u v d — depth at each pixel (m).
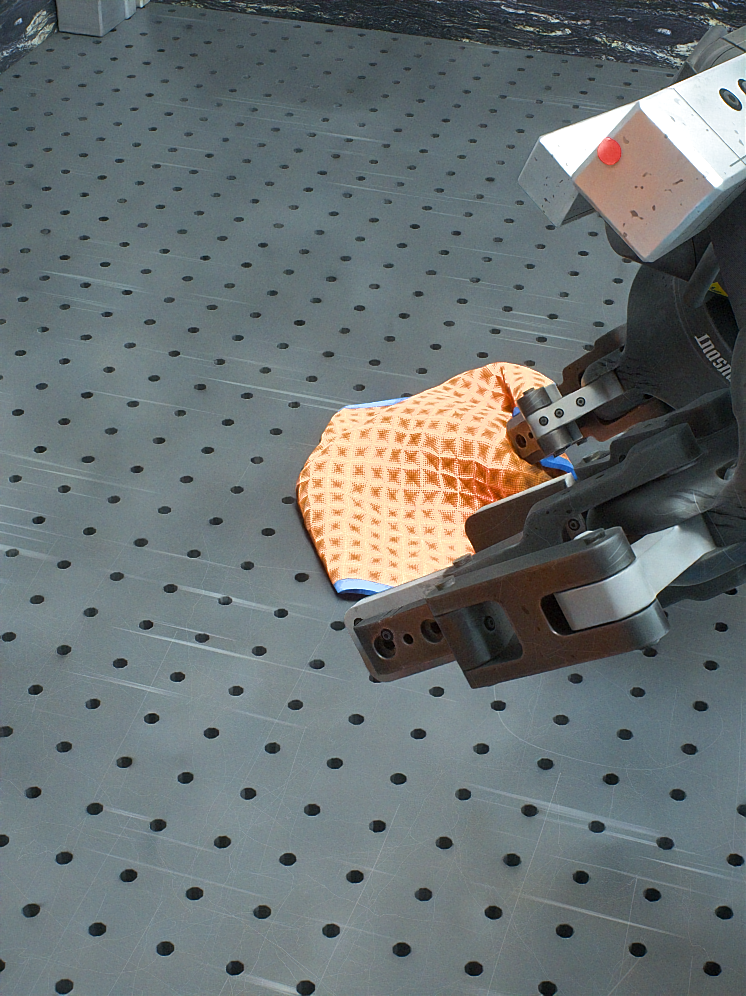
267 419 0.833
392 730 0.659
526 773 0.641
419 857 0.607
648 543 0.371
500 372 0.793
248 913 0.586
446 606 0.392
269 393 0.852
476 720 0.664
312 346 0.889
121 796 0.630
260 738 0.655
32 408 0.840
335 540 0.736
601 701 0.673
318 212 1.013
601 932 0.580
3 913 0.585
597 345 0.667
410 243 0.982
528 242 0.984
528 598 0.374
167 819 0.620
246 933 0.579
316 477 0.758
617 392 0.640
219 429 0.826
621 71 1.192
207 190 1.036
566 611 0.369
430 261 0.964
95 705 0.674
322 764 0.644
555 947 0.575
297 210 1.015
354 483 0.757
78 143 1.089
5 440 0.817
